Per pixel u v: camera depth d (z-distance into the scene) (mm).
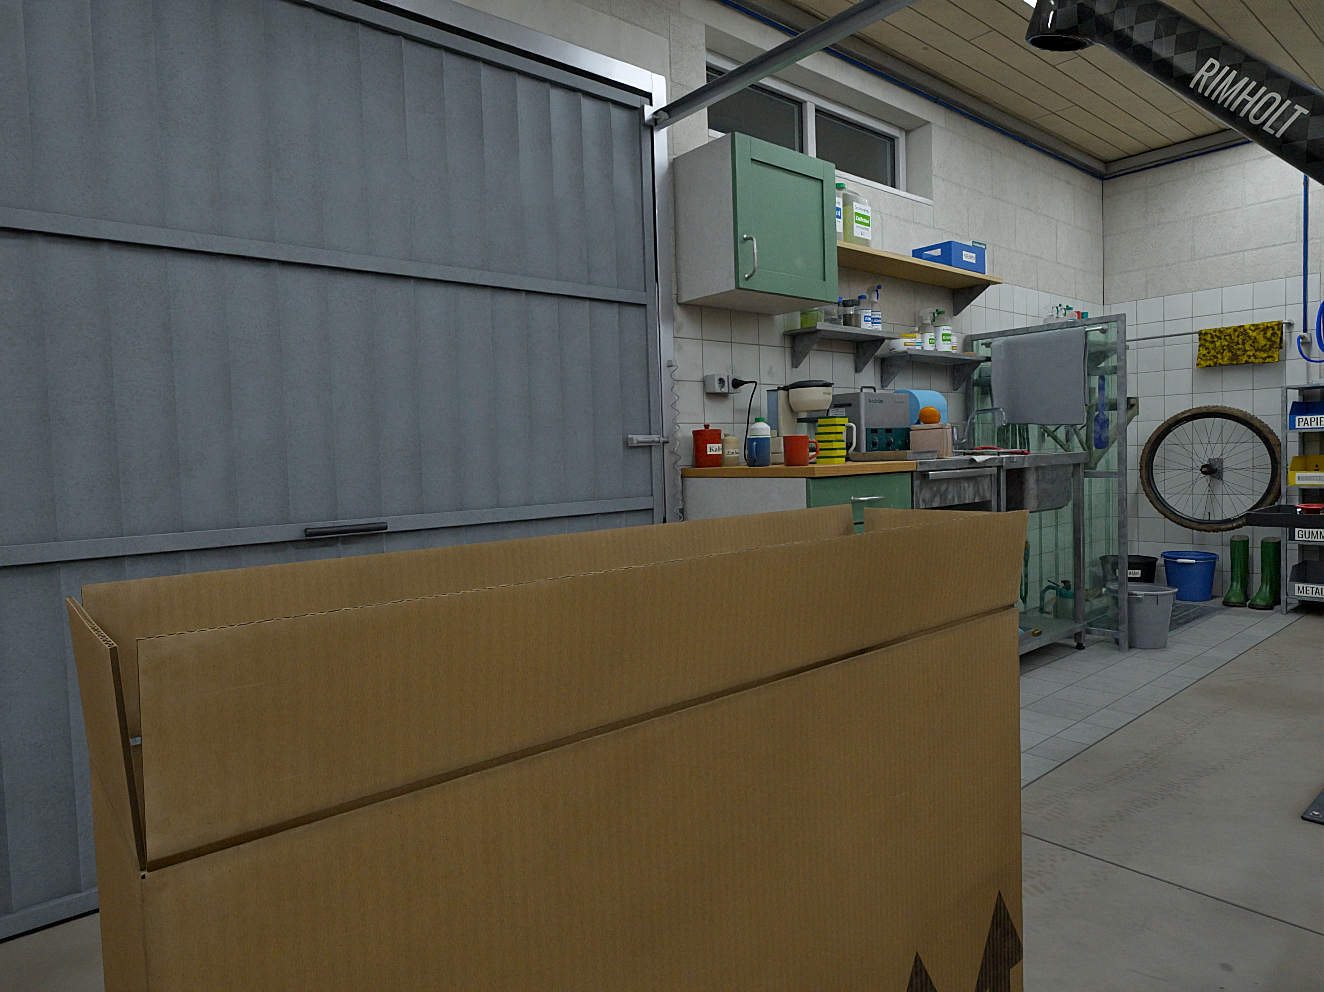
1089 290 5085
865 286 3582
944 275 3689
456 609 423
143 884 345
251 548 1965
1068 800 2156
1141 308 5059
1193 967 1461
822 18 3310
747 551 564
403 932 418
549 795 475
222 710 356
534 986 469
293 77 2012
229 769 361
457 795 437
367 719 400
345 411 2106
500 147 2385
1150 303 5019
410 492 2222
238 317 1940
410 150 2209
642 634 510
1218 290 4745
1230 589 4610
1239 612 4367
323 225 2055
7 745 1670
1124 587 3607
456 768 437
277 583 570
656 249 2754
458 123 2298
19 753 1684
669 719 535
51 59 1703
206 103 1890
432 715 423
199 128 1881
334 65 2076
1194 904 1657
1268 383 4587
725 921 571
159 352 1836
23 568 1685
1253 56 728
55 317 1713
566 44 2502
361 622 391
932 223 3921
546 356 2497
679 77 2863
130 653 511
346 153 2098
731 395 3051
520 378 2439
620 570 491
